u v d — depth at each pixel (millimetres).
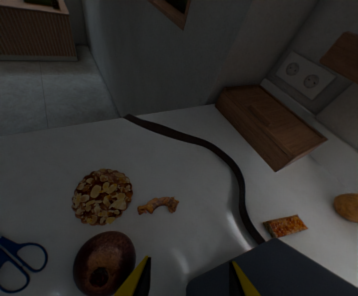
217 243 289
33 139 327
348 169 458
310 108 529
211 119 519
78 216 255
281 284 185
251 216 339
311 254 319
